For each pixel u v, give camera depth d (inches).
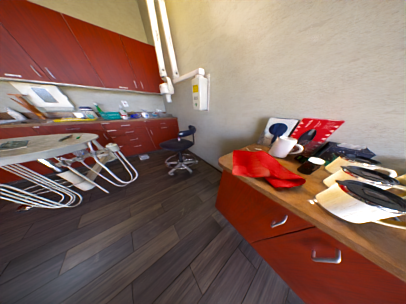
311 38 15.45
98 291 19.52
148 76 55.33
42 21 32.19
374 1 11.31
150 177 50.66
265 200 13.78
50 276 21.02
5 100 40.85
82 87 49.55
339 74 14.95
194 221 31.94
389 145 14.37
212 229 30.01
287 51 17.89
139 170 55.76
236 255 24.89
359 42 12.88
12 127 34.29
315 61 16.08
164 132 71.14
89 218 31.81
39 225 29.59
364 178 9.37
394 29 11.17
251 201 16.38
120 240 26.92
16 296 18.76
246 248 26.18
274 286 20.71
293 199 10.64
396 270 6.29
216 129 42.64
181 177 51.39
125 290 19.72
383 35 11.70
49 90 43.60
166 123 68.34
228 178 18.79
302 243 12.12
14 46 31.74
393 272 6.43
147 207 35.81
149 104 72.52
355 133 16.14
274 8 16.92
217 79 31.52
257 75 22.92
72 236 27.40
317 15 14.26
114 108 62.26
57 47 35.91
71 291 19.43
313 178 14.01
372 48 12.45
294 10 15.52
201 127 51.16
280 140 18.03
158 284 20.50
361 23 12.31
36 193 39.81
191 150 76.60
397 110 12.91
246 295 19.62
